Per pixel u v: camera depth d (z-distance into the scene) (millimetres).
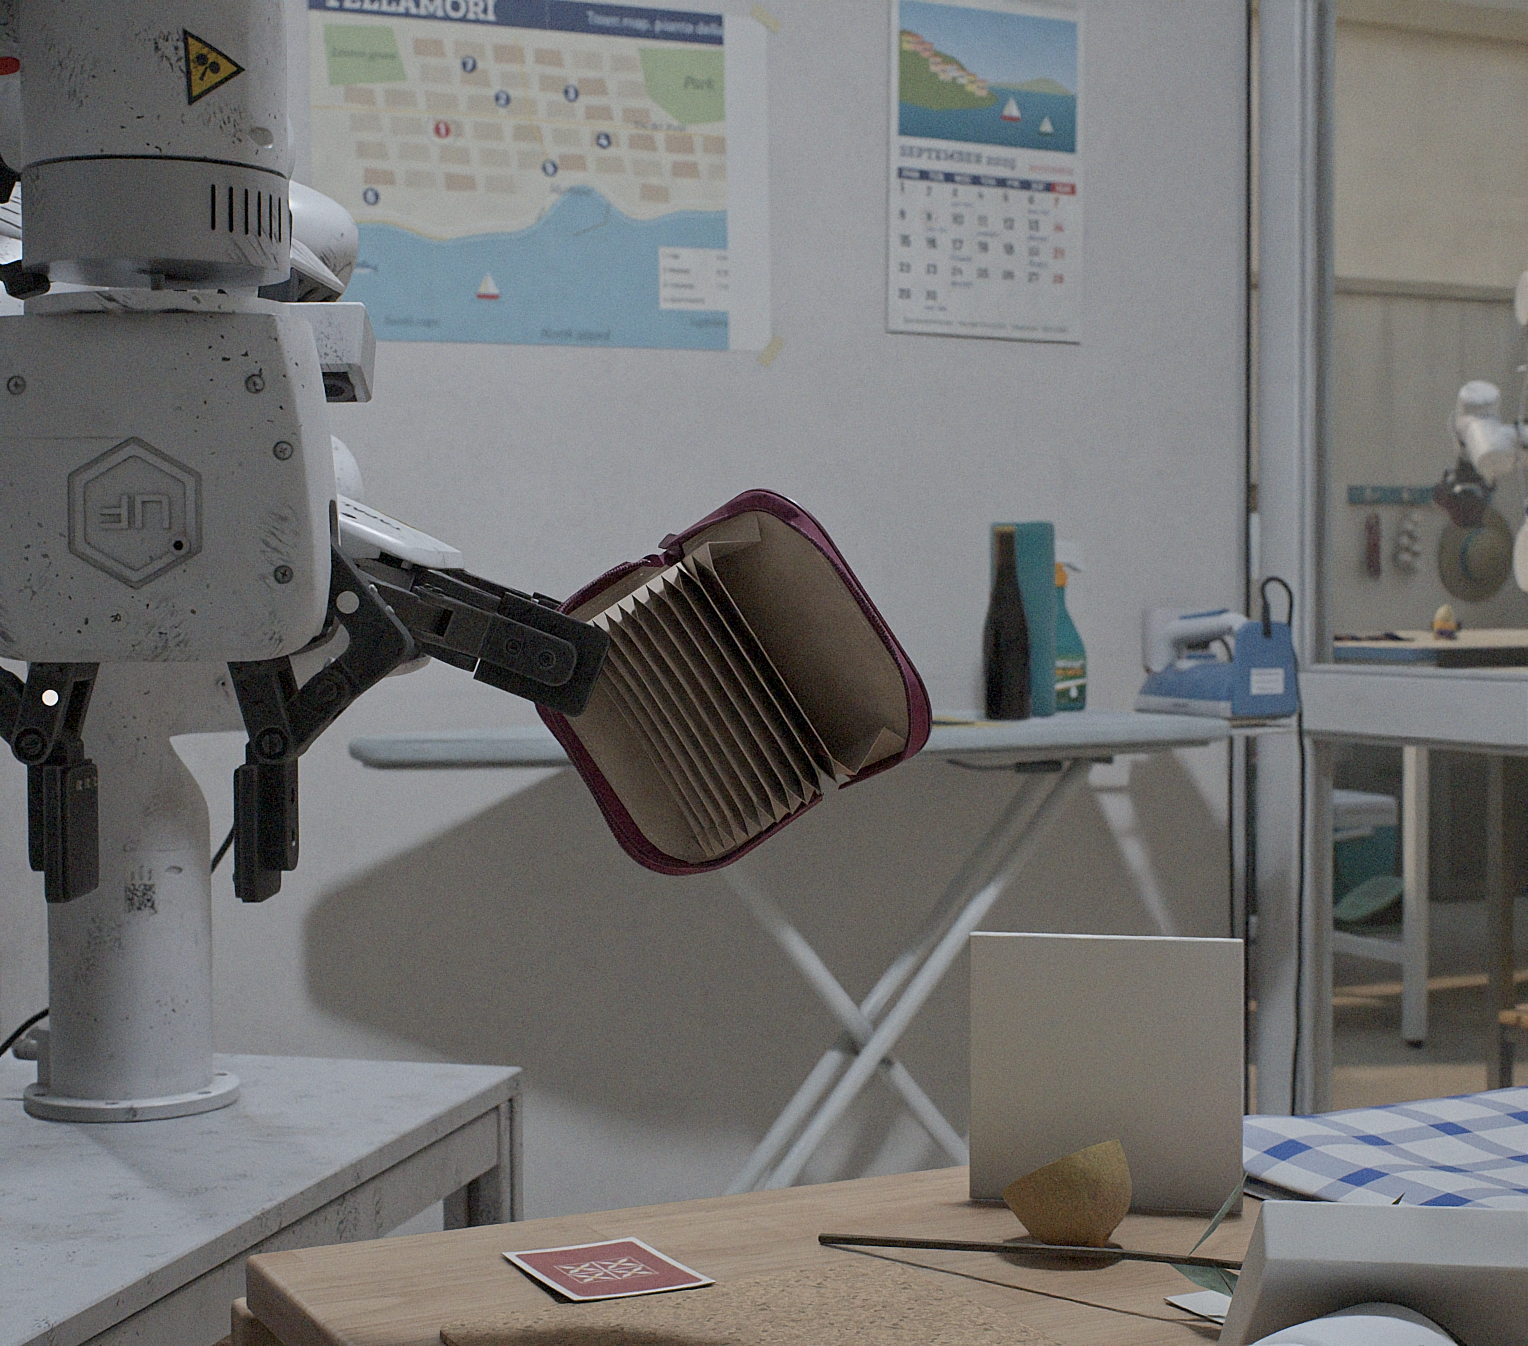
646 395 3106
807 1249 1036
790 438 3197
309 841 2931
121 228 688
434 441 2984
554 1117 3079
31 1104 1461
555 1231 1066
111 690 1437
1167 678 3229
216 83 695
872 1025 3276
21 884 2774
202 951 1485
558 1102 3081
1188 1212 1094
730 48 3141
